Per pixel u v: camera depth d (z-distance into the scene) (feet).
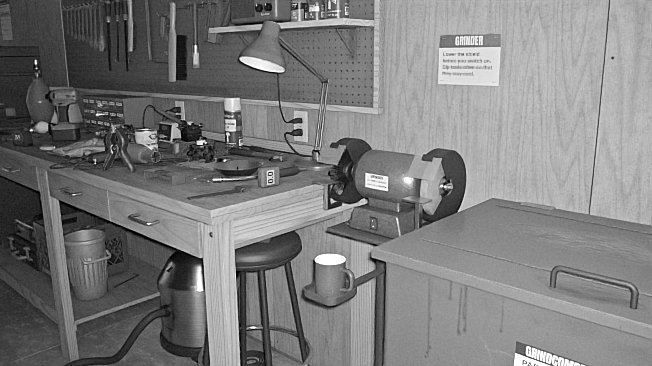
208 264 4.633
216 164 5.416
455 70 5.099
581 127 4.425
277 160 6.096
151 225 5.197
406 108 5.554
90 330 8.388
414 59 5.391
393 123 5.695
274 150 6.802
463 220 4.035
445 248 3.446
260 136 7.175
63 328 7.409
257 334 7.981
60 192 6.629
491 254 3.310
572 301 2.675
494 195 5.056
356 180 4.590
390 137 5.752
